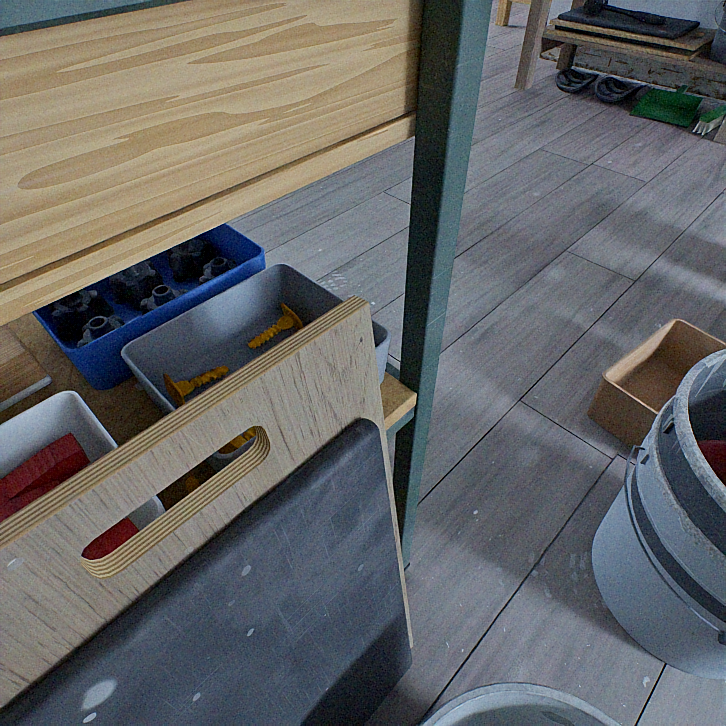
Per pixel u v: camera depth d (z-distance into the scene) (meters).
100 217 0.182
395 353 1.098
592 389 1.019
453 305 1.210
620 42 1.956
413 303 0.365
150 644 0.260
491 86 2.295
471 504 0.845
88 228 0.180
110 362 0.414
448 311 1.194
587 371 1.053
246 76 0.194
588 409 0.964
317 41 0.209
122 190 0.182
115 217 0.185
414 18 0.241
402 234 1.433
